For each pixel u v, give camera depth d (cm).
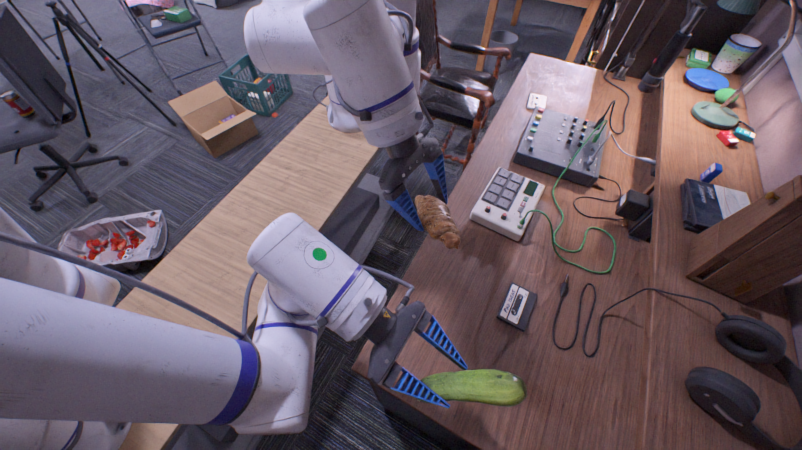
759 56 101.8
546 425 59.6
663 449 45.7
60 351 24.8
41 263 46.7
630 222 85.3
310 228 46.0
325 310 42.4
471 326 70.6
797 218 46.7
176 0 365.4
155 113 237.6
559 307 73.1
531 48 294.3
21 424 48.1
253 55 49.7
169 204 185.5
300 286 42.1
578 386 63.4
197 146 215.4
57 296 27.0
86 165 192.8
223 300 82.5
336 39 36.9
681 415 48.2
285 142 119.0
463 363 48.8
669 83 102.3
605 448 57.4
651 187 82.8
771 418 47.8
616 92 124.3
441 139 218.7
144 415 30.4
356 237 147.9
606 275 77.8
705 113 89.8
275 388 41.2
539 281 76.9
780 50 75.2
